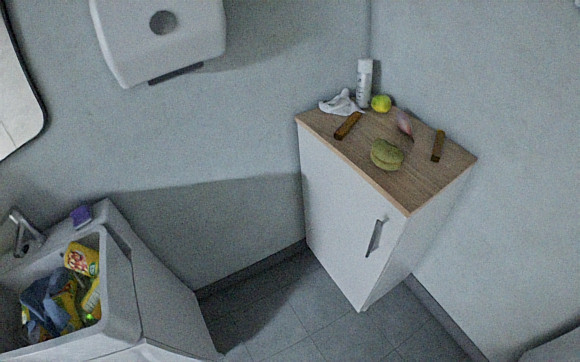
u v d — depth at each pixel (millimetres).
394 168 547
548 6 219
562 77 266
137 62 370
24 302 361
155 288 690
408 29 597
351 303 1045
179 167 707
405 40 629
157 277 758
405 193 509
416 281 1054
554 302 379
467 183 638
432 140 639
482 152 552
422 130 679
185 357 606
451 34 483
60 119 433
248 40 581
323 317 1089
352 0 630
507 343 564
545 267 414
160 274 803
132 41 332
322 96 814
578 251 308
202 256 1001
